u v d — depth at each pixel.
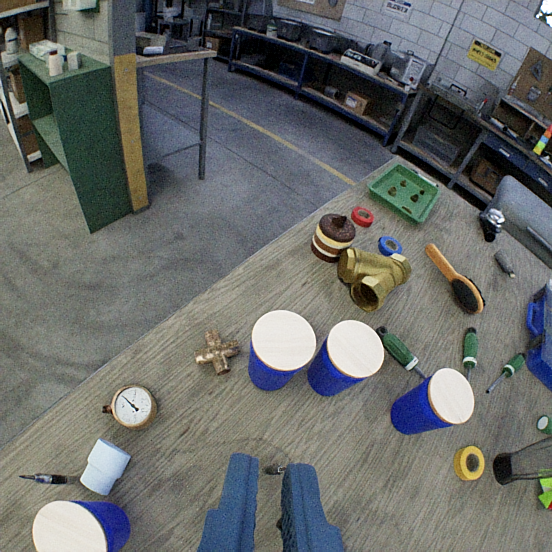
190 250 1.598
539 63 1.968
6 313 1.081
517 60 2.135
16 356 0.985
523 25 1.860
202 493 0.326
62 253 1.379
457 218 0.928
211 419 0.396
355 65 2.801
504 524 0.336
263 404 0.428
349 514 0.341
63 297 1.230
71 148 1.102
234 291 0.547
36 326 1.100
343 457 0.397
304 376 0.472
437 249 0.710
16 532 0.202
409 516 0.346
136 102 1.193
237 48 3.832
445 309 0.639
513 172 2.835
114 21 0.834
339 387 0.400
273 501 0.339
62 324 1.149
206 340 0.457
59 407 0.340
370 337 0.392
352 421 0.437
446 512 0.353
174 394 0.405
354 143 3.008
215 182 2.032
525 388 0.539
